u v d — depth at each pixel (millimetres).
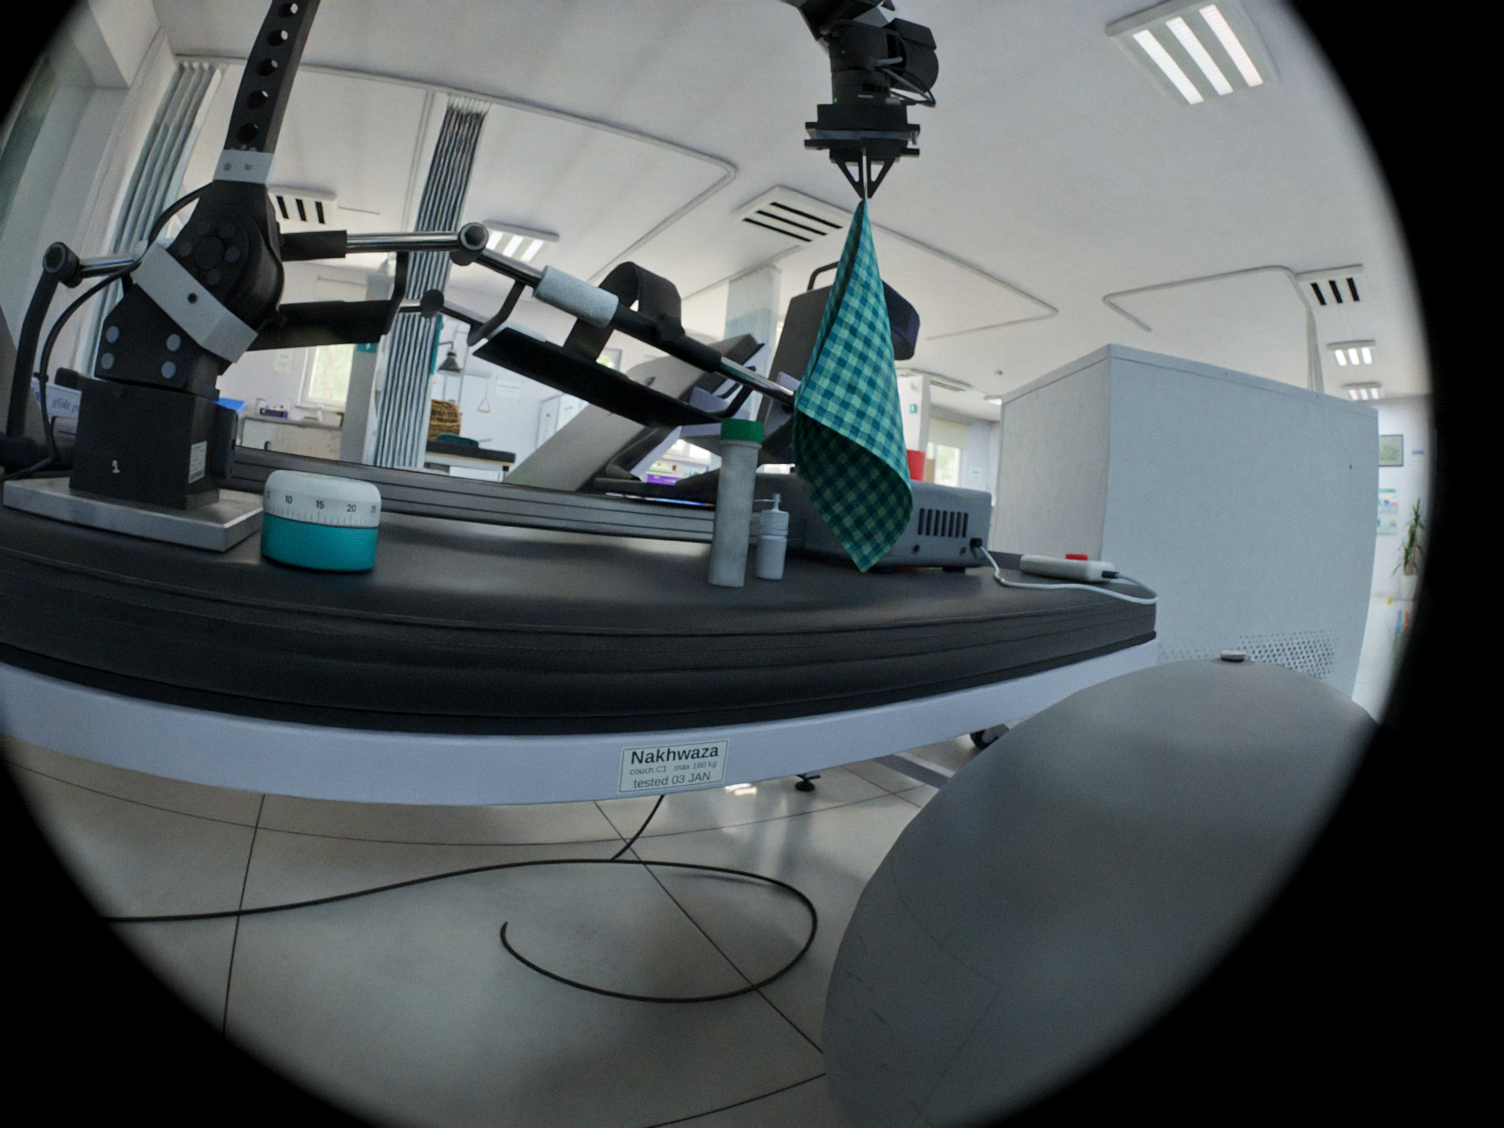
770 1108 378
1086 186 3071
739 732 379
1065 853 246
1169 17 1535
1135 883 202
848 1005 290
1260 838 174
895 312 725
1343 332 3591
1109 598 633
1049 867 246
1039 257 4185
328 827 800
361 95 2997
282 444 5580
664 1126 350
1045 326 5654
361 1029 402
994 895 257
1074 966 190
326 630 274
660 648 357
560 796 324
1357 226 2192
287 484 298
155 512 270
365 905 633
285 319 399
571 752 328
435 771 293
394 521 671
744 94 2927
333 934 549
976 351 6963
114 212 2252
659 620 369
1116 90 2174
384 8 2260
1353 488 942
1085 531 1094
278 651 261
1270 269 3151
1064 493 1211
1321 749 194
